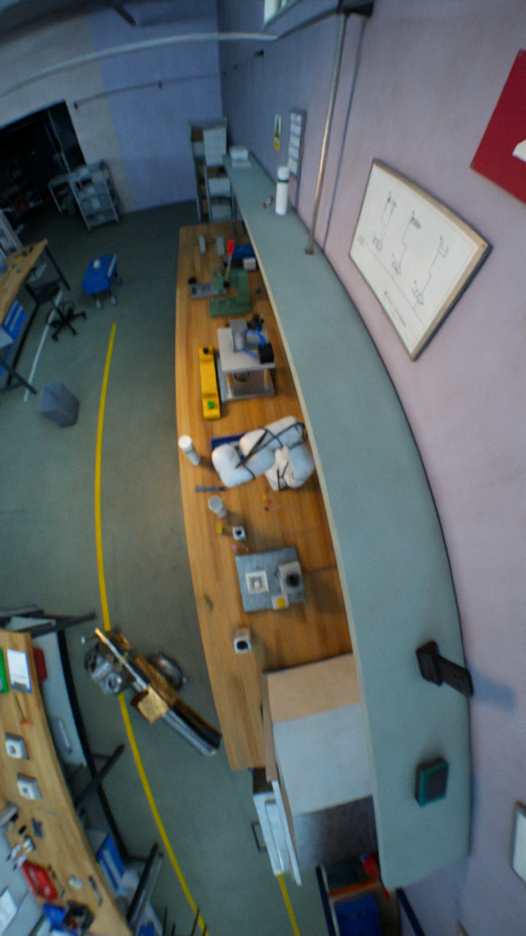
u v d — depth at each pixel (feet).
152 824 3.210
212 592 3.765
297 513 4.242
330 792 1.558
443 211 1.112
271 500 4.317
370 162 1.565
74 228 13.911
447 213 1.091
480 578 1.378
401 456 2.033
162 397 8.320
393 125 1.128
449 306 1.369
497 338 1.106
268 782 2.604
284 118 2.761
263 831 1.966
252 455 2.510
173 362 8.836
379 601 1.629
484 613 1.300
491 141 0.616
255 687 3.193
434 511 1.865
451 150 0.859
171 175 12.542
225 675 3.262
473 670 1.295
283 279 2.808
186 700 5.102
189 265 6.640
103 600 6.022
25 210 16.544
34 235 14.351
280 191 3.154
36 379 8.678
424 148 1.019
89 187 11.367
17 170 14.698
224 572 3.886
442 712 1.244
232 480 2.561
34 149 15.501
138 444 7.722
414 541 1.783
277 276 2.829
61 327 9.305
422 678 1.380
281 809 1.022
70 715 3.679
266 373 4.465
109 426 7.931
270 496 4.341
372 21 0.614
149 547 6.644
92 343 9.265
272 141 3.632
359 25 0.713
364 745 1.807
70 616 5.284
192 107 8.737
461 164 0.855
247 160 5.066
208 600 3.716
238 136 6.678
